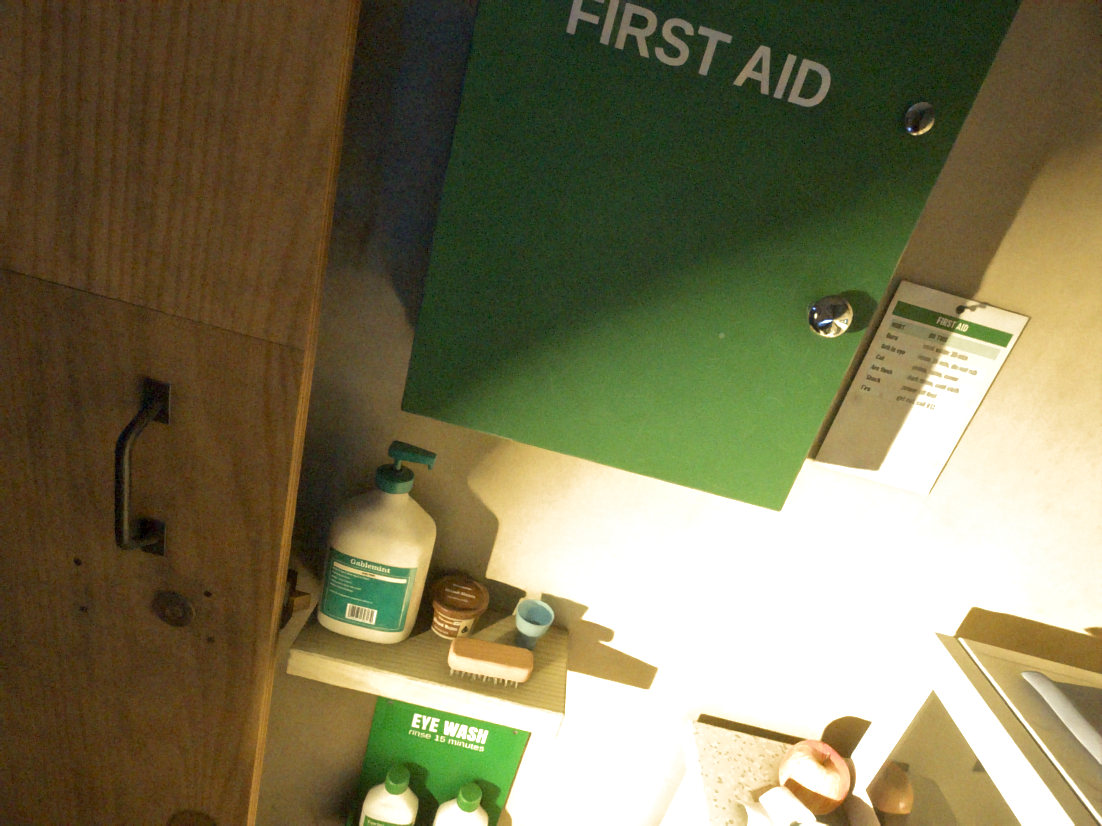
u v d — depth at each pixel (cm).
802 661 82.8
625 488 74.3
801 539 75.9
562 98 45.6
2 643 68.6
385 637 70.8
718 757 80.1
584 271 50.2
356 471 75.0
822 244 48.6
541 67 44.9
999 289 63.8
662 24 43.6
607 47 44.3
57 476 60.3
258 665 68.2
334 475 75.4
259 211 50.1
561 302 51.2
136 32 45.7
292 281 52.1
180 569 63.8
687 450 55.7
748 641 82.0
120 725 72.6
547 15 43.7
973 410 68.3
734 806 74.3
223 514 61.1
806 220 48.0
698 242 49.0
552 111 46.0
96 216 50.8
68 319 54.3
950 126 45.2
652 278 50.2
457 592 75.8
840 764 75.7
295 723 91.1
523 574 79.6
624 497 74.8
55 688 70.8
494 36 44.3
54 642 68.2
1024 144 58.8
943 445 70.0
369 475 75.2
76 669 69.6
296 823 99.4
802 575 77.8
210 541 62.3
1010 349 65.6
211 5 44.9
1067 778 54.2
